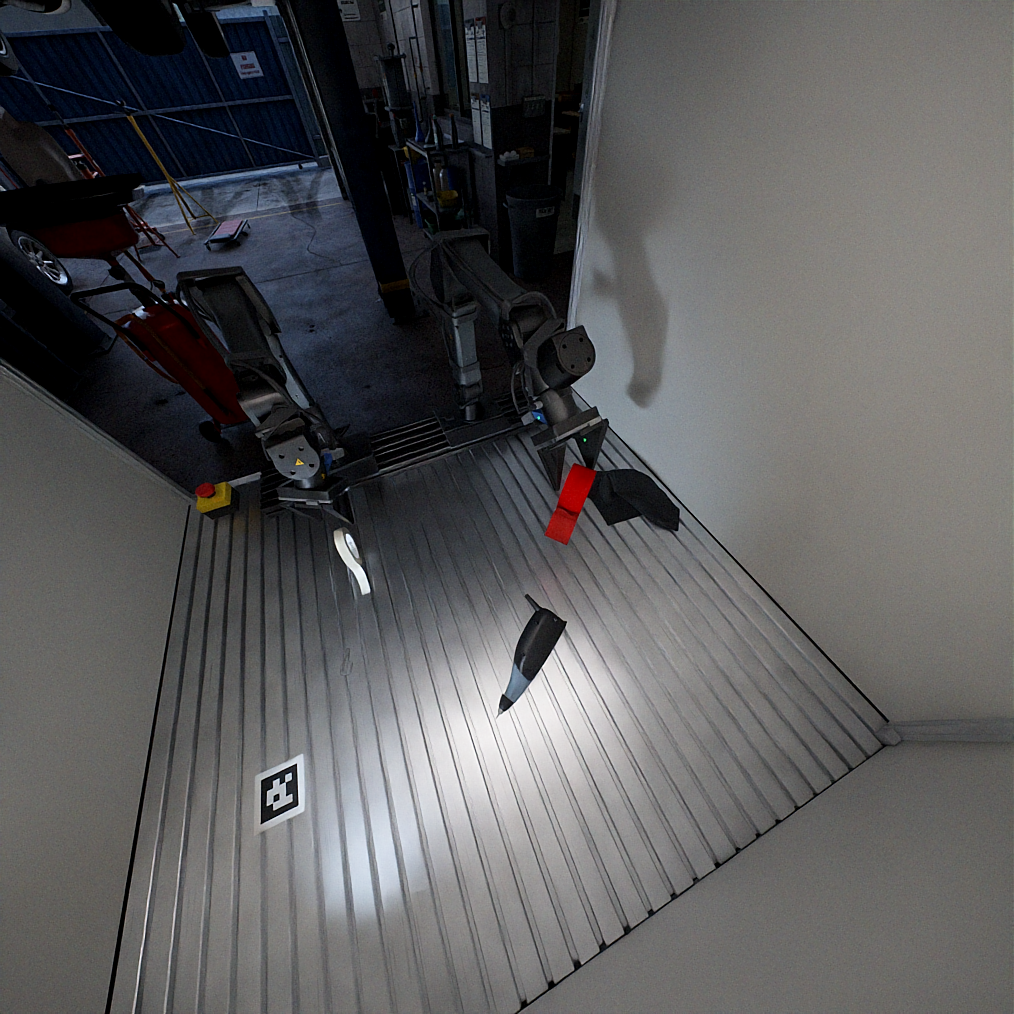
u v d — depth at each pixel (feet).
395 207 17.054
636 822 1.653
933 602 1.452
